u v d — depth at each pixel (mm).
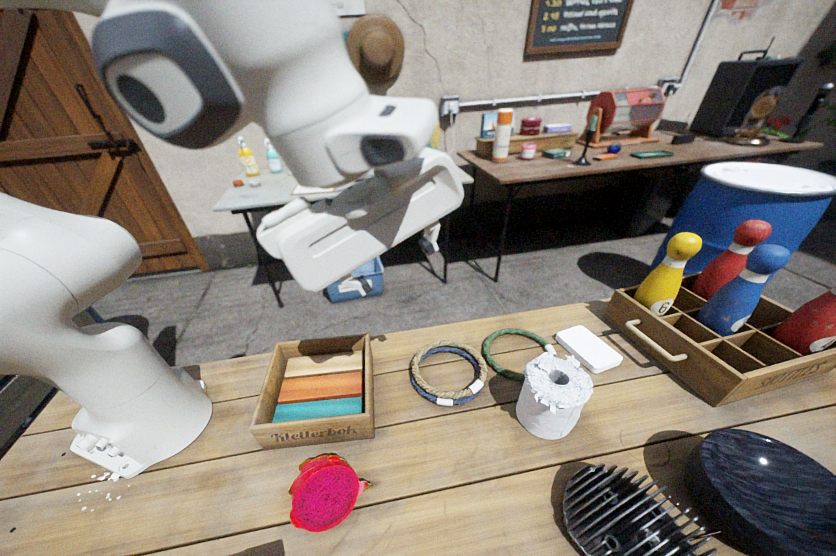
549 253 2361
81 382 405
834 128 2627
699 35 2015
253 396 618
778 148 1766
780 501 387
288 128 220
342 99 217
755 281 542
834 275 1955
